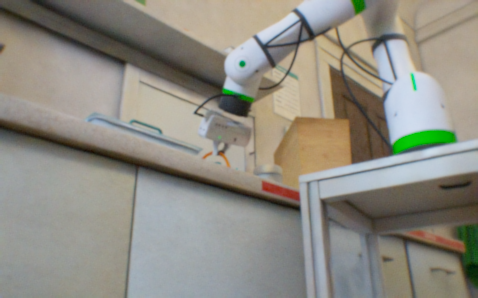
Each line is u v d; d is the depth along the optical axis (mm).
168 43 1673
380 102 3147
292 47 1212
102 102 1532
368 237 1147
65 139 716
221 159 1828
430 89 964
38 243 649
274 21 2487
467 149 740
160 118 1669
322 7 1169
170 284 782
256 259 948
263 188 1004
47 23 1439
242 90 1335
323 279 793
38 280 633
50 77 1425
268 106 2198
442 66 3870
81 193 719
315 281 806
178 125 1721
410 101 964
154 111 1659
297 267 1032
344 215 971
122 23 1565
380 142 2952
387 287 1279
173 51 1720
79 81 1495
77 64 1510
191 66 1815
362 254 1133
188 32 1639
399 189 806
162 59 1768
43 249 651
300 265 1042
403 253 1408
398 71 1217
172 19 1909
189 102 1801
